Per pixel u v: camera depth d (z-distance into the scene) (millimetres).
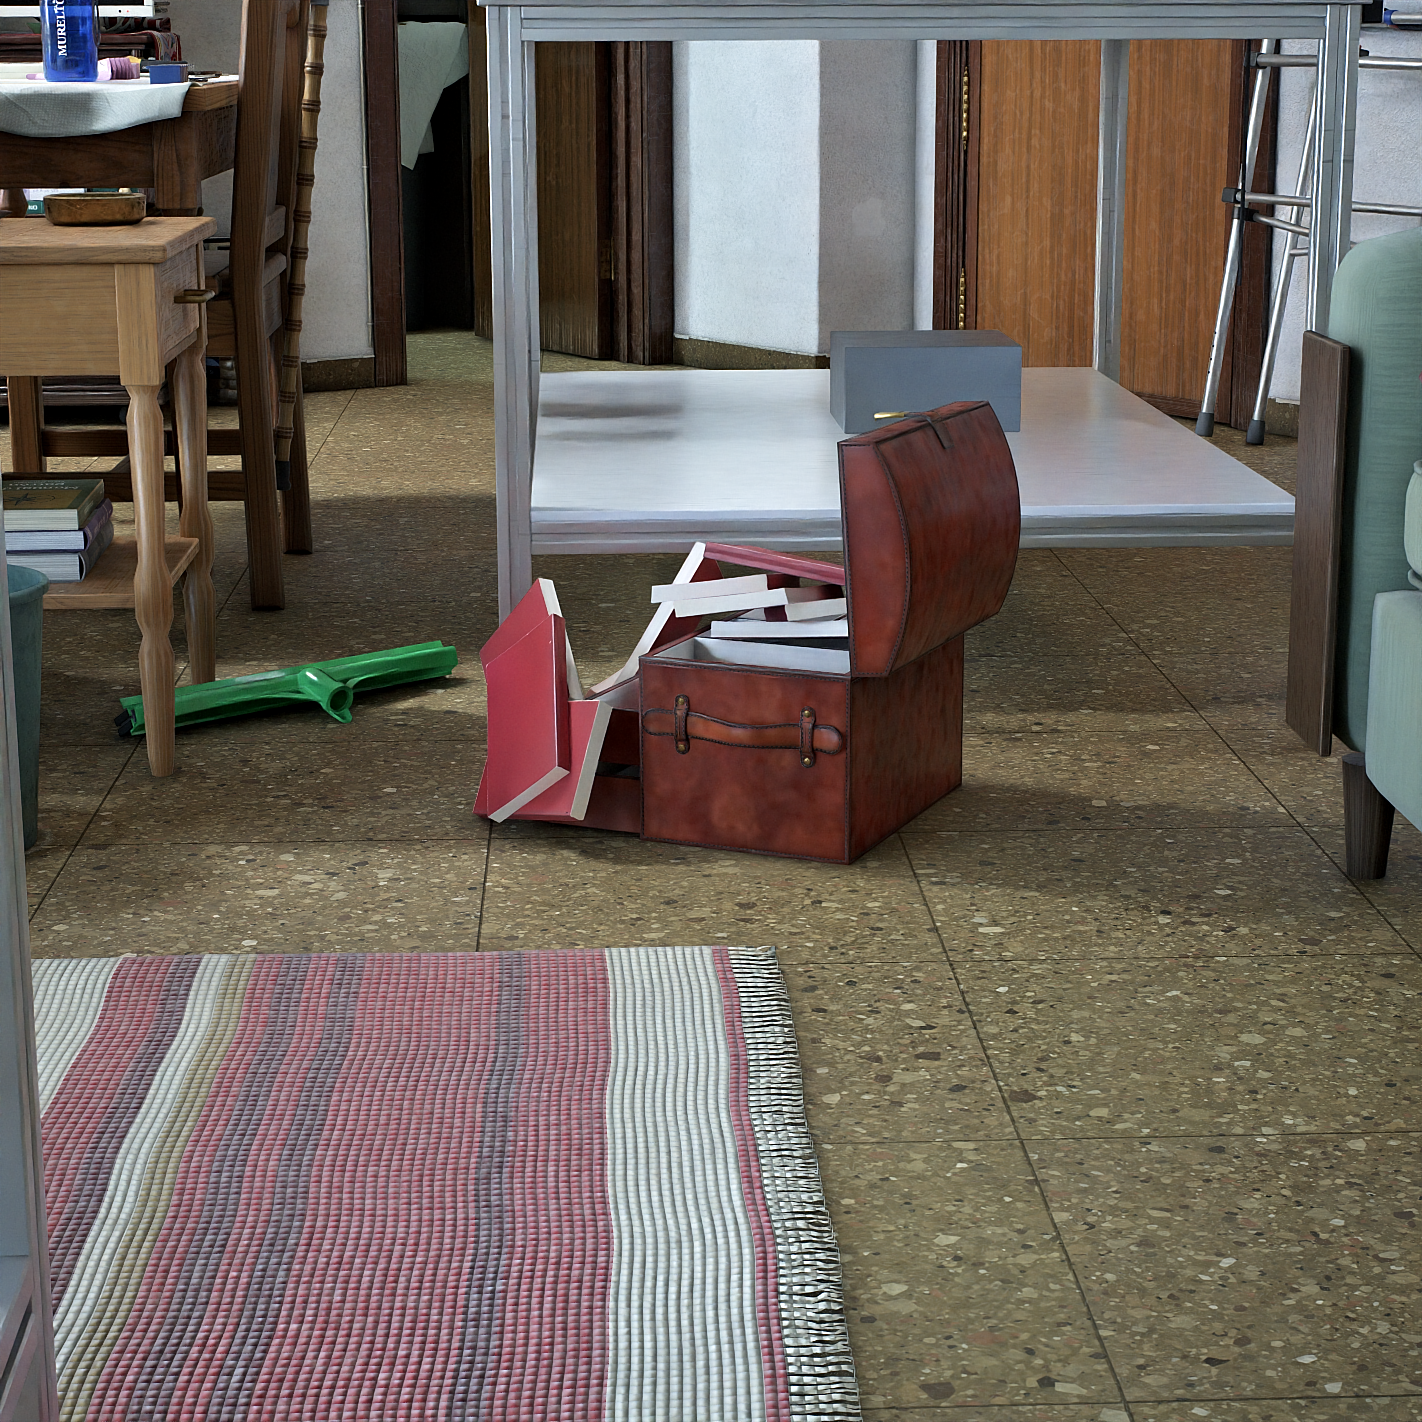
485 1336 1717
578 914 2552
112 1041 2220
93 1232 1867
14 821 1293
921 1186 1950
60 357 2918
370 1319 1740
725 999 2302
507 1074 2148
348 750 3135
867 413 3893
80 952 2450
